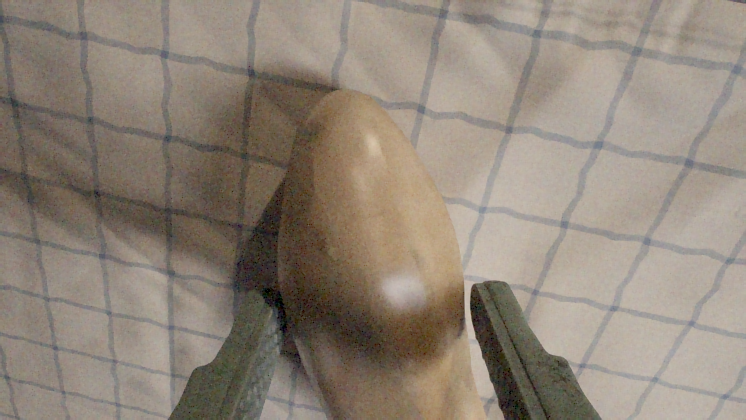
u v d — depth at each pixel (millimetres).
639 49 120
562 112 129
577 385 89
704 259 142
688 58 119
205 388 92
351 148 105
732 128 125
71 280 178
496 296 119
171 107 143
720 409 166
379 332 103
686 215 137
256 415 100
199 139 146
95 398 206
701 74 120
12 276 181
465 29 123
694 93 123
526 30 121
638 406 170
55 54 140
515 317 111
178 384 195
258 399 101
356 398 113
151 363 192
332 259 101
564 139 132
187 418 85
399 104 134
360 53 129
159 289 174
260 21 129
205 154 148
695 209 136
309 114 114
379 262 101
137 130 147
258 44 131
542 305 156
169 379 195
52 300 184
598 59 122
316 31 128
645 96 124
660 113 126
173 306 177
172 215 160
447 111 133
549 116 130
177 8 130
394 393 110
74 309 184
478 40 124
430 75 129
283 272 114
